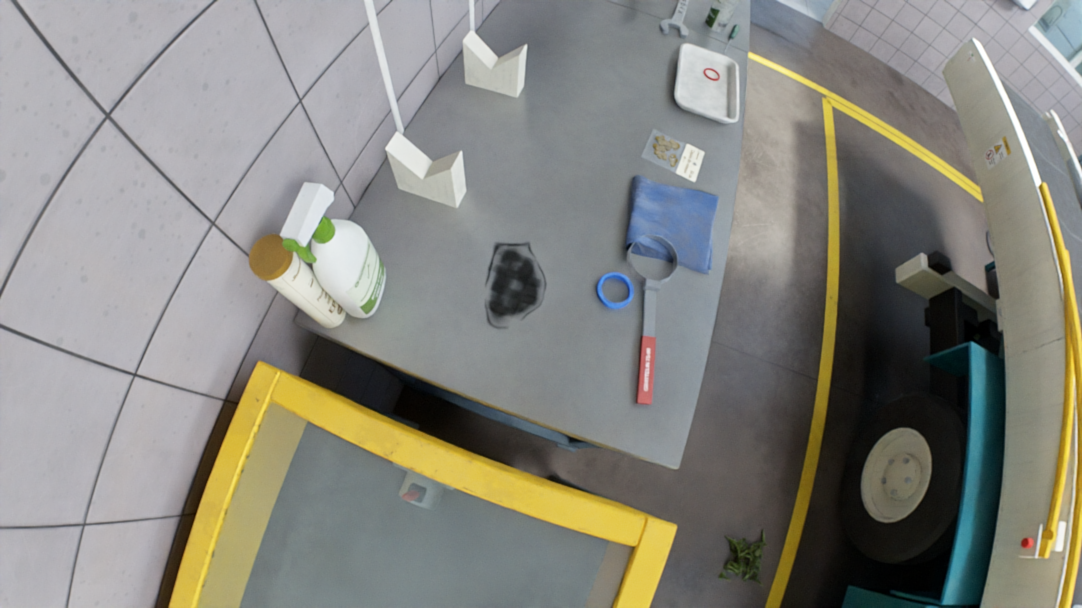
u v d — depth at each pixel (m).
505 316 0.711
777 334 1.706
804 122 2.206
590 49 0.965
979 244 2.061
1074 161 1.089
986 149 1.196
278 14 0.396
